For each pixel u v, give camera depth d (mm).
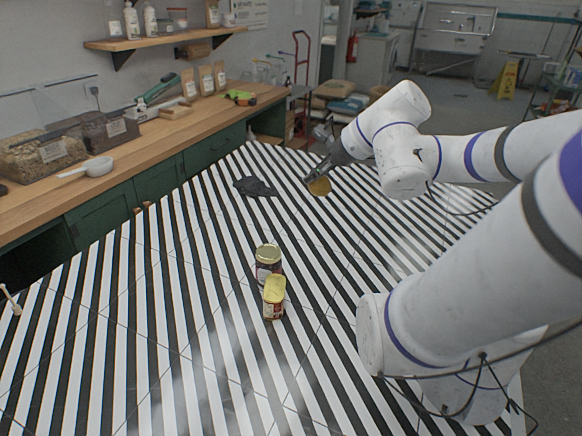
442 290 433
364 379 813
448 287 419
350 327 938
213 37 2624
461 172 686
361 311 711
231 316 954
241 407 749
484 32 7132
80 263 1107
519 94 6512
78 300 979
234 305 988
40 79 1613
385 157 703
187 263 1127
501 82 6020
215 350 864
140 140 1734
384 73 6350
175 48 2321
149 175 1598
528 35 6863
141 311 956
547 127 469
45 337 873
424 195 1559
